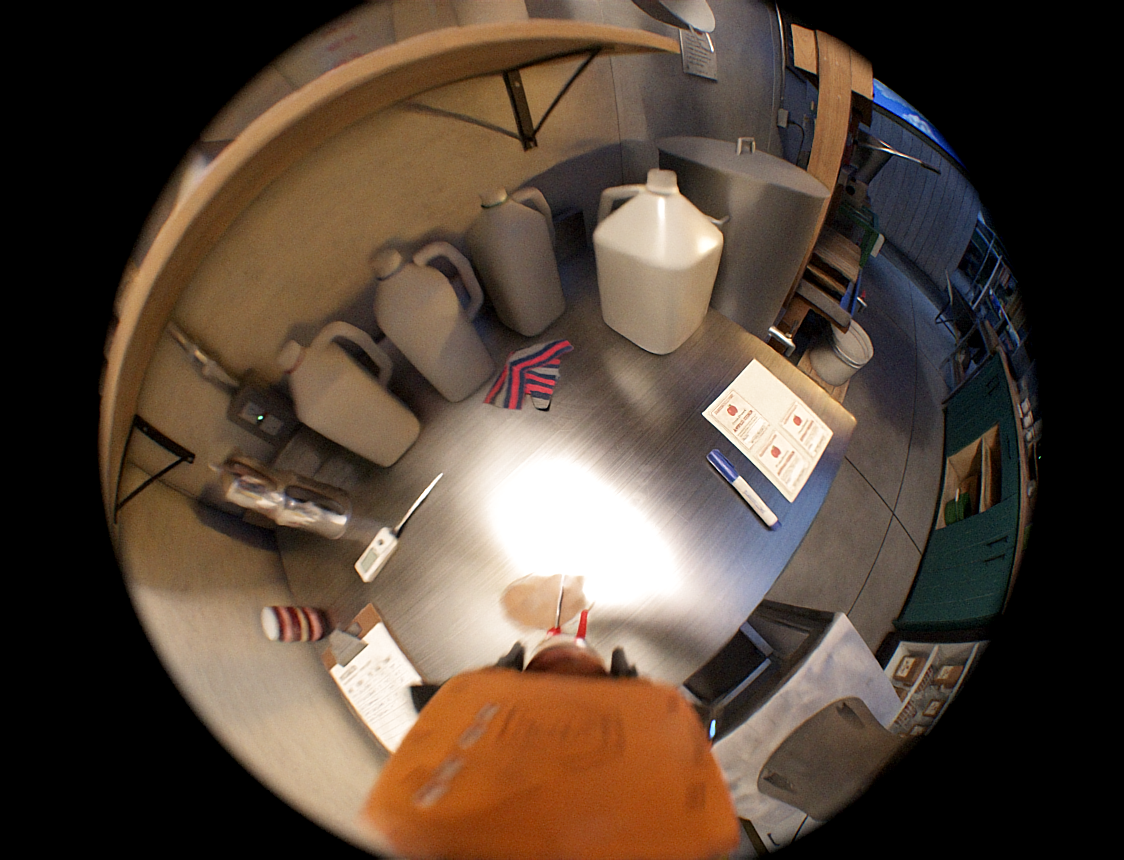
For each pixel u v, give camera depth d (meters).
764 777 0.125
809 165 0.367
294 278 0.255
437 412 0.453
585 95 0.309
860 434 1.114
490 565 0.340
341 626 0.308
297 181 0.161
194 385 0.172
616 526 0.341
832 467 0.314
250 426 0.271
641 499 0.350
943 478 0.766
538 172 0.414
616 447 0.384
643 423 0.392
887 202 1.484
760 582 0.277
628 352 0.446
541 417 0.419
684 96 0.385
